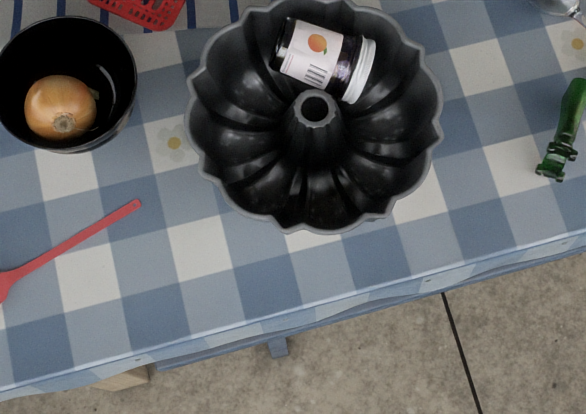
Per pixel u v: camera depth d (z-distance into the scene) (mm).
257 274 884
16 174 907
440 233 904
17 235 888
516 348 1614
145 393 1565
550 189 923
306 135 848
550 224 911
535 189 923
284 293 879
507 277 1654
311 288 882
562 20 986
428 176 923
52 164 912
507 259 929
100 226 892
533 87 959
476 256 898
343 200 904
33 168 910
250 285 880
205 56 851
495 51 971
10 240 886
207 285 879
